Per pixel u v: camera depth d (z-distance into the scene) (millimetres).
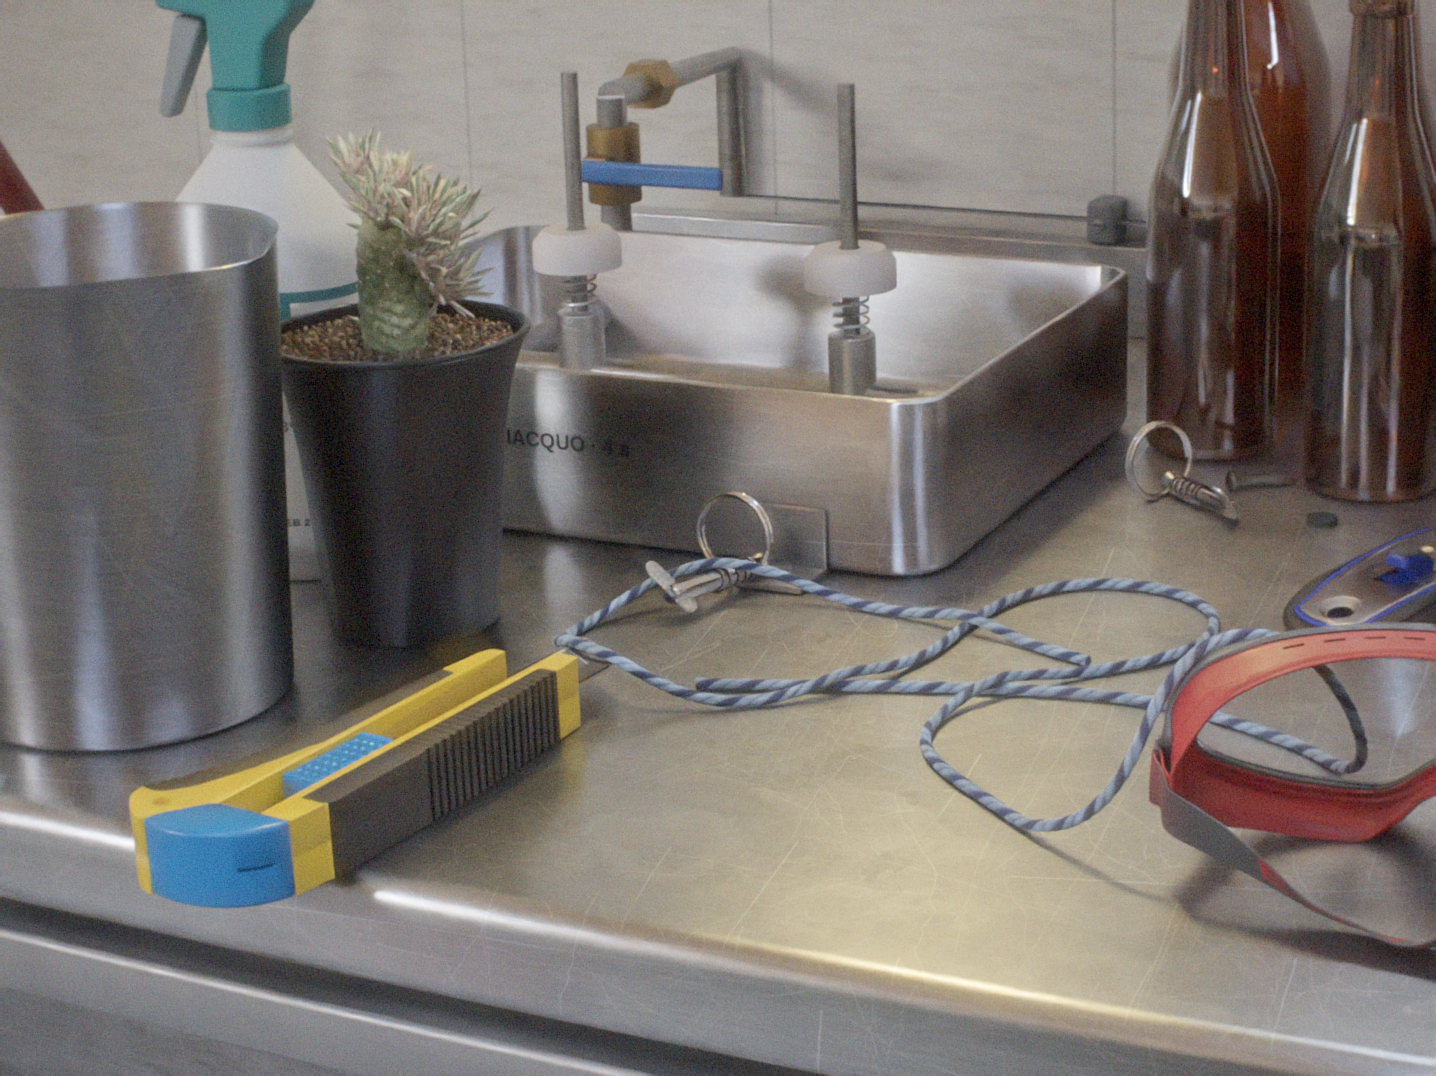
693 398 1153
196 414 958
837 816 921
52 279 1060
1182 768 880
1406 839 887
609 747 983
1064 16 1484
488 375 1056
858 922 846
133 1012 948
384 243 1047
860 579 1144
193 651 986
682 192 1616
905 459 1121
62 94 1791
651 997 849
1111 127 1492
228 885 862
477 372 1050
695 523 1171
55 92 1793
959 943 830
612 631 1095
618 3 1597
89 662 975
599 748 982
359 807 890
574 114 1307
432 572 1073
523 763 969
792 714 1007
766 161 1587
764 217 1585
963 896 860
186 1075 983
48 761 984
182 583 976
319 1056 916
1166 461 1286
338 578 1082
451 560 1075
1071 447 1267
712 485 1161
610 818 925
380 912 886
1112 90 1485
